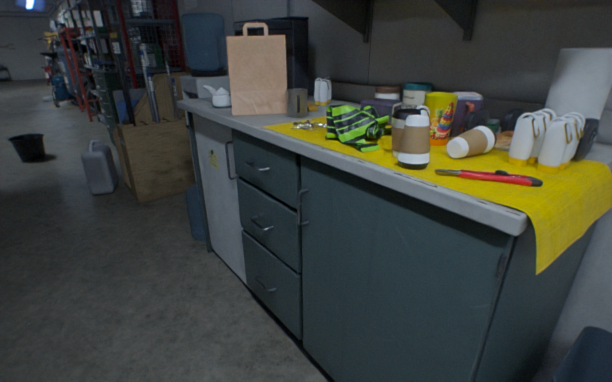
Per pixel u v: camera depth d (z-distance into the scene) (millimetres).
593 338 937
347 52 1529
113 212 2623
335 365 1146
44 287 1817
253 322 1561
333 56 1605
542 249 547
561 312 1091
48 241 2248
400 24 1284
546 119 701
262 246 1388
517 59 1007
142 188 2725
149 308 1657
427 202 656
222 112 1383
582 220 635
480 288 633
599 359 941
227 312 1622
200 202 1952
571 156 711
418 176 688
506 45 1021
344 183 866
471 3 1050
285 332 1503
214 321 1571
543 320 952
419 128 689
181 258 2040
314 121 1184
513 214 536
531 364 1072
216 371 1330
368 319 933
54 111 6834
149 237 2270
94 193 2891
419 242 721
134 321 1580
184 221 2467
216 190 1732
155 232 2330
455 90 1180
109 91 3438
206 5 2504
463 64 1136
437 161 770
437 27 1174
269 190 1200
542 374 1194
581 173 681
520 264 635
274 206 1201
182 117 2841
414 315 789
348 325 1020
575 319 1064
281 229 1204
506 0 991
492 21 1034
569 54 759
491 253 598
